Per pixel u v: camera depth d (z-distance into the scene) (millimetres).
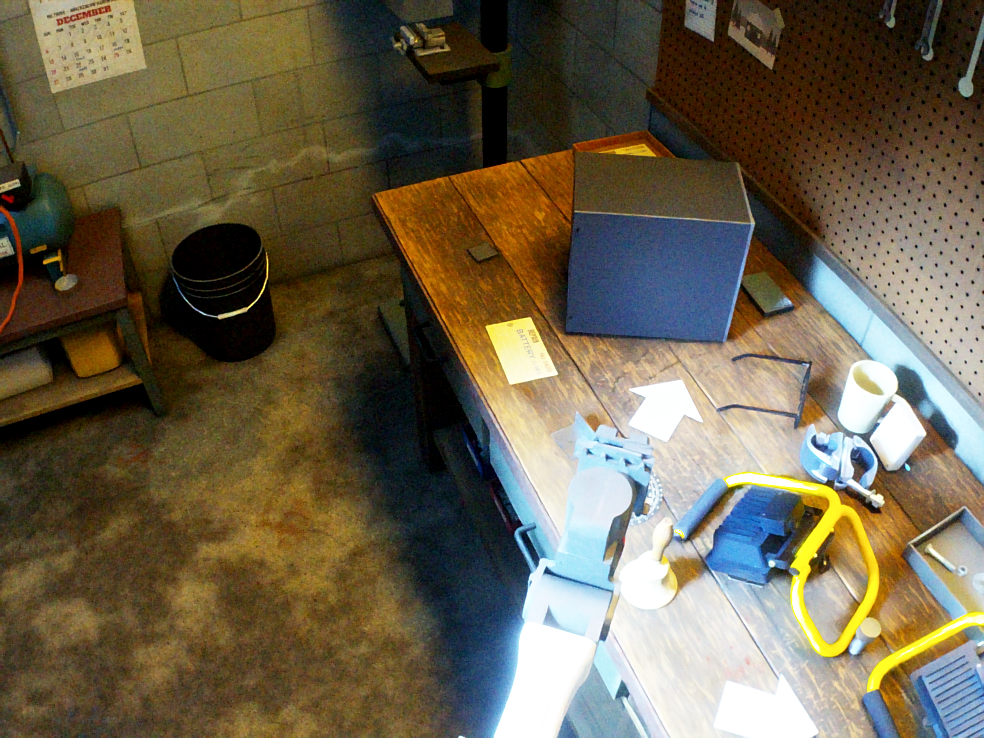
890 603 1118
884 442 1283
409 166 2902
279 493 2390
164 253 2757
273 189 2758
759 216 1684
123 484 2413
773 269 1637
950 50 1050
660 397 1401
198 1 2211
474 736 1892
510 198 1811
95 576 2190
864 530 1207
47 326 2191
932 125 1139
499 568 2001
